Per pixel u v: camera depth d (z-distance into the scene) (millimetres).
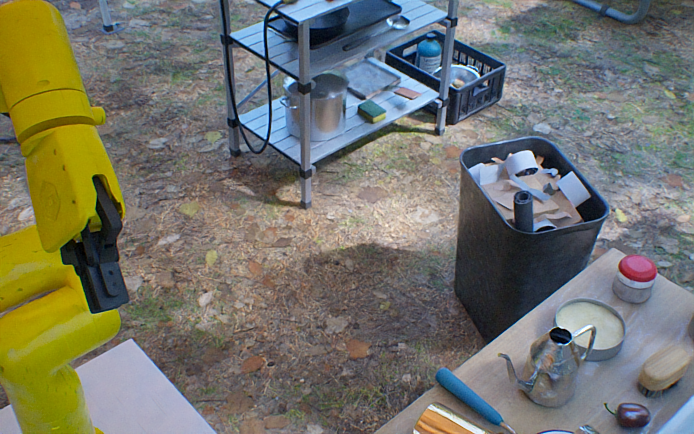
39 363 1092
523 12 4123
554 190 2331
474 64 3517
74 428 1200
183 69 3625
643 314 1397
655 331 1369
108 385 1410
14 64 815
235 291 2615
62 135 795
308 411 2276
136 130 3270
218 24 3945
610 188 3064
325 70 2689
